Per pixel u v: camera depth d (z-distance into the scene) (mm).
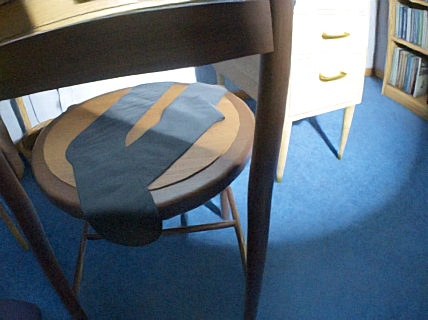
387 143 1025
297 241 735
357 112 1288
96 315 620
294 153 1087
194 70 1410
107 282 711
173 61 194
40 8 495
